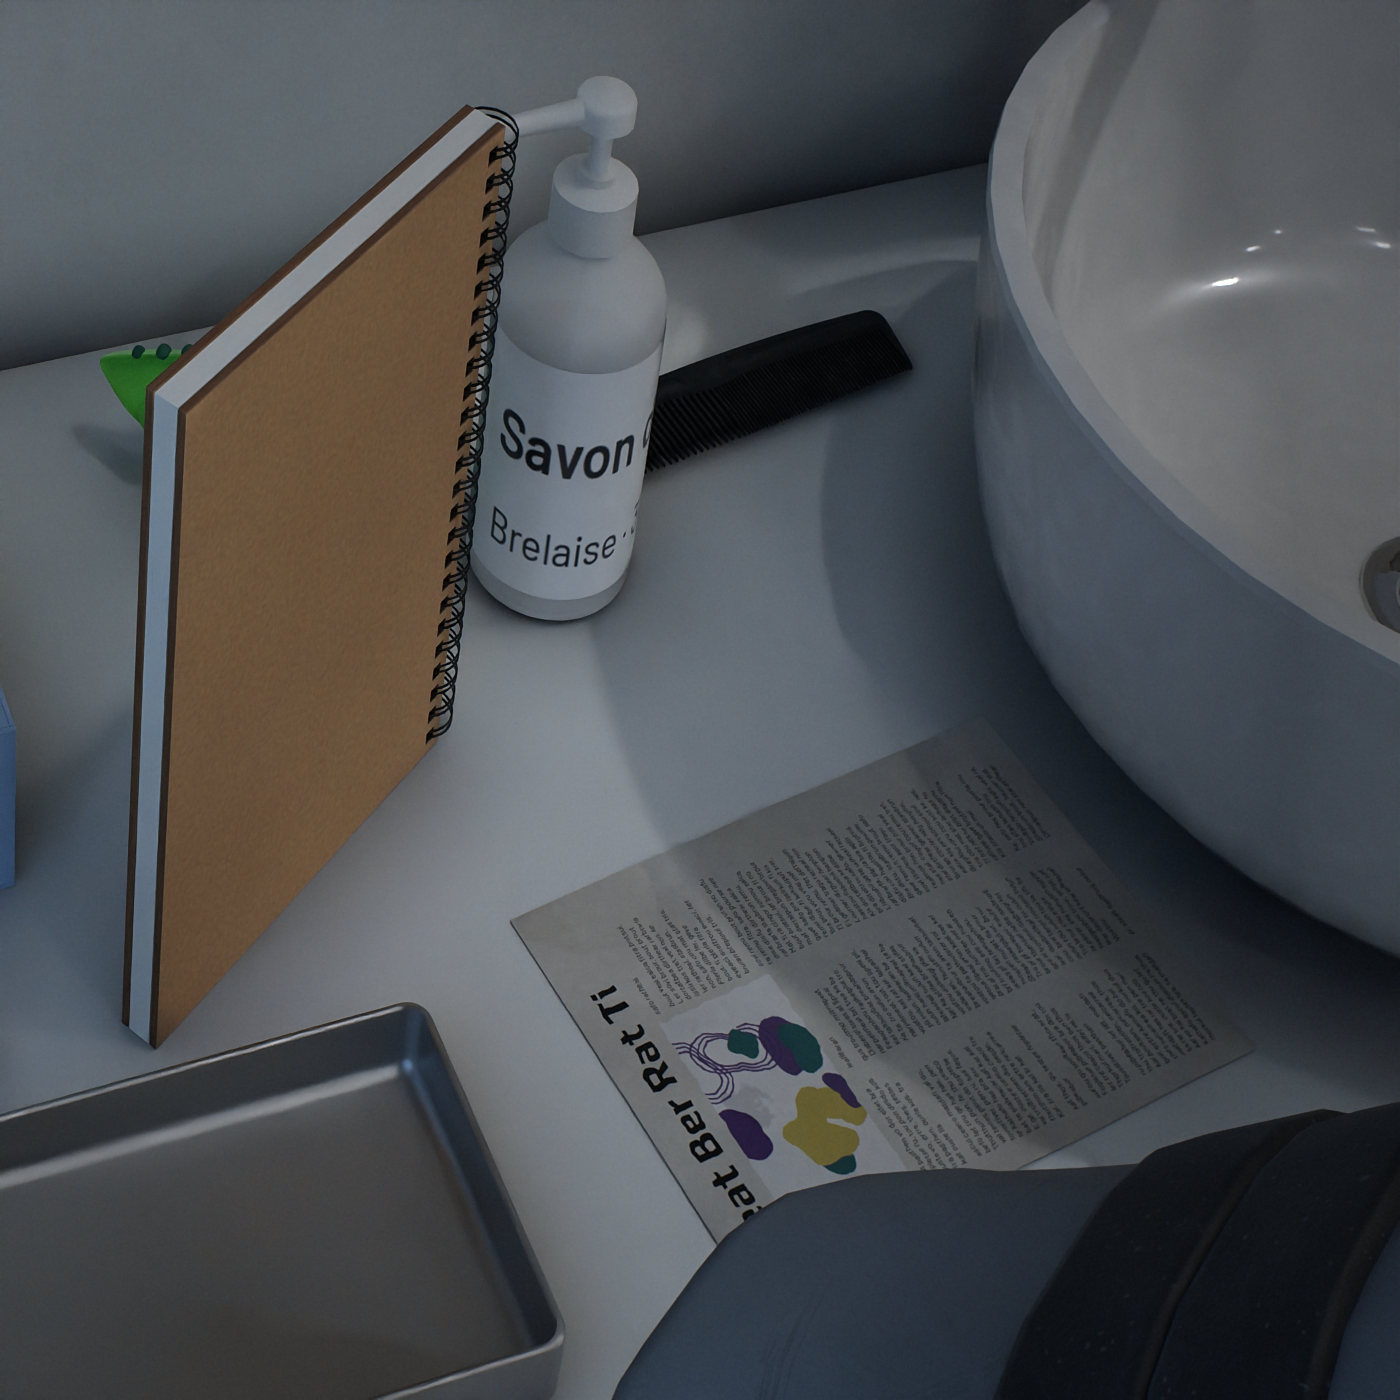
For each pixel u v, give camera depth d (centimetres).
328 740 100.9
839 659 112.3
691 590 114.5
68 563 114.4
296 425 90.6
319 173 123.6
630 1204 95.4
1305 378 120.0
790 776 108.2
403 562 100.6
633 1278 93.6
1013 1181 27.2
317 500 93.6
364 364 92.8
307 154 122.8
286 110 121.3
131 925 96.9
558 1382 91.0
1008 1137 97.6
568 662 111.7
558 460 108.7
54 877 103.8
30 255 121.0
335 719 100.8
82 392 121.1
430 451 99.1
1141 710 100.6
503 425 109.5
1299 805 96.8
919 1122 97.9
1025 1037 100.4
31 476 117.6
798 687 111.2
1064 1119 98.2
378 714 103.5
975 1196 27.1
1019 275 103.7
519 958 102.0
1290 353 120.8
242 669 93.7
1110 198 119.0
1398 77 120.9
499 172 95.6
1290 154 122.0
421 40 121.7
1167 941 103.5
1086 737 110.0
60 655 111.0
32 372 121.8
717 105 128.6
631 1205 95.4
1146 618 98.6
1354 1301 22.2
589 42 124.6
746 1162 96.6
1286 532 114.3
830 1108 98.2
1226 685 96.6
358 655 100.4
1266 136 121.6
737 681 111.3
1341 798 95.4
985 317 106.6
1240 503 115.2
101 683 110.1
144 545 88.6
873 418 121.7
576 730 109.3
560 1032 100.0
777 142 130.9
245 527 90.4
